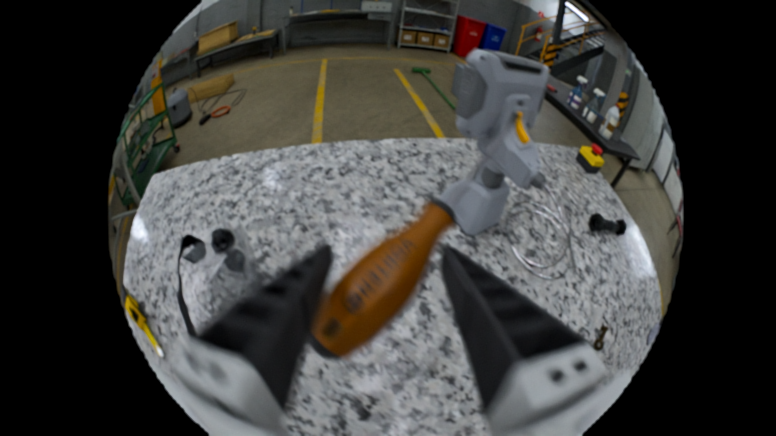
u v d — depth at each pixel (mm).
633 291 330
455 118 2326
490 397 50
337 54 3572
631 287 337
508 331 55
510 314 69
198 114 2084
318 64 3139
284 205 381
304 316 77
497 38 4060
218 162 433
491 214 364
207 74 3160
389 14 3389
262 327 53
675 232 1975
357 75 2866
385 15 3394
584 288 335
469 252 364
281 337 56
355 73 2916
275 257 320
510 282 336
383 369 246
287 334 60
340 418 201
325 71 2919
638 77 1503
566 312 306
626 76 1674
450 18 4120
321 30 3899
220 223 341
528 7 3653
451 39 4152
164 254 280
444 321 292
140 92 2469
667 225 1969
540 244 389
